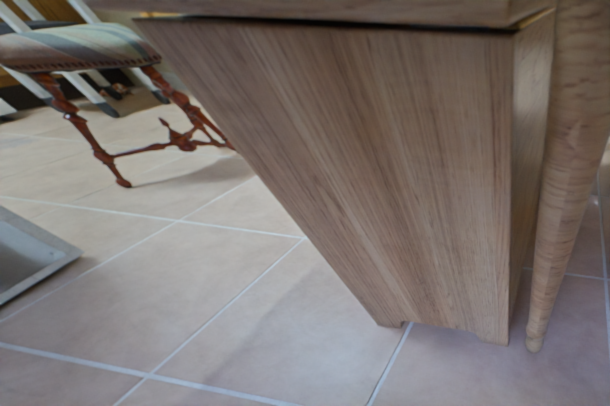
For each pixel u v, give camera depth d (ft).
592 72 0.498
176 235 2.387
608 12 0.433
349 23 0.938
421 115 0.666
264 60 0.630
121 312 1.826
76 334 1.708
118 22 4.796
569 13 0.457
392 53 0.575
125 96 5.173
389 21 0.514
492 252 1.019
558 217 0.782
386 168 0.806
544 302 1.166
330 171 0.852
